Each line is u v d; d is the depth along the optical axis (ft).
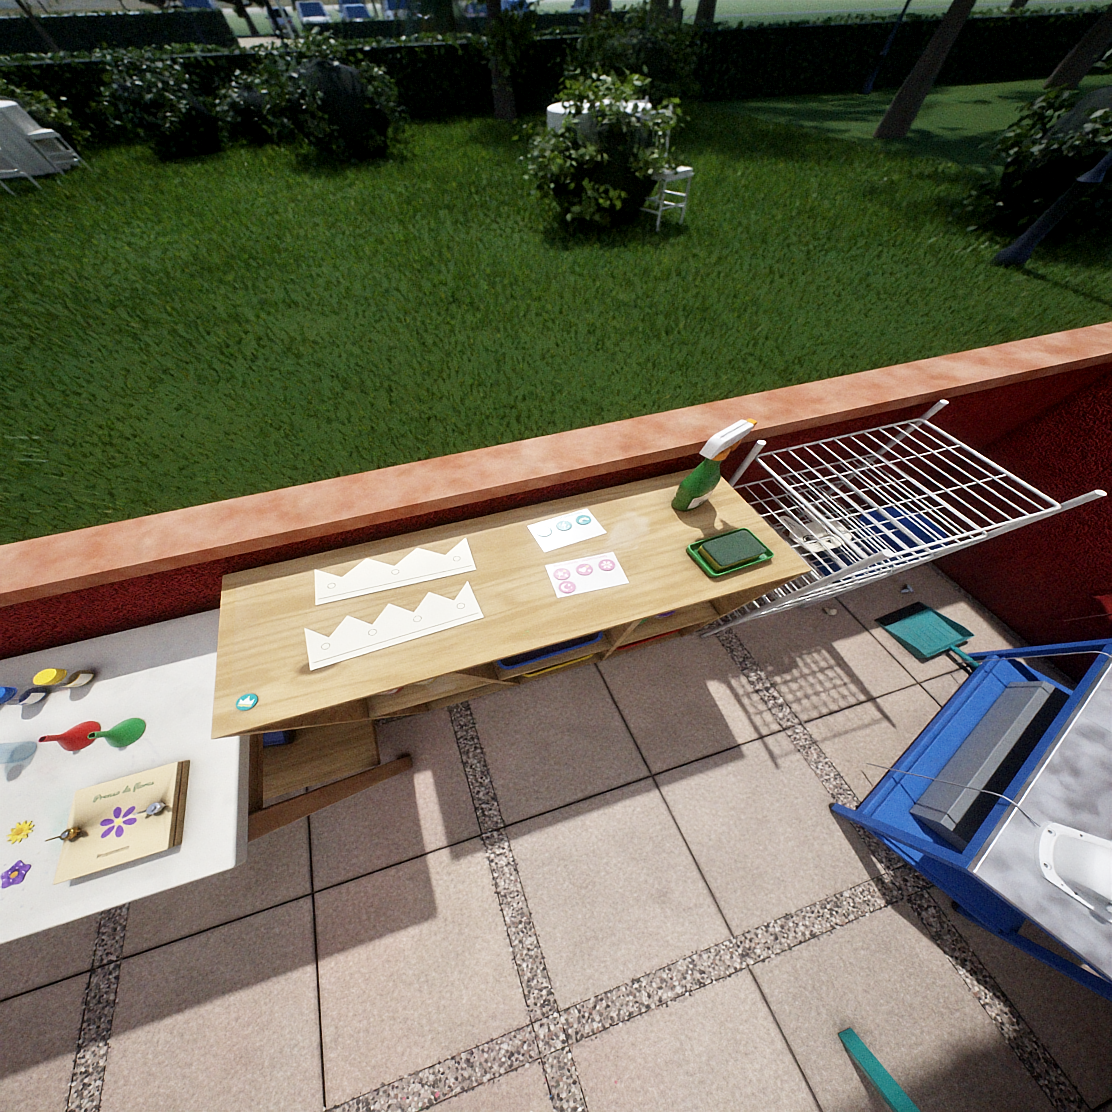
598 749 4.119
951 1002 3.048
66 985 3.193
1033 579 4.378
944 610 4.959
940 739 3.701
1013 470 4.142
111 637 2.468
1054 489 3.908
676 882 3.490
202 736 2.122
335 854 3.650
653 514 2.416
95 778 2.016
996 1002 3.046
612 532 2.341
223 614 2.074
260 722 1.757
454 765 4.056
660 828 3.718
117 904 1.731
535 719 4.302
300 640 1.980
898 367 2.812
